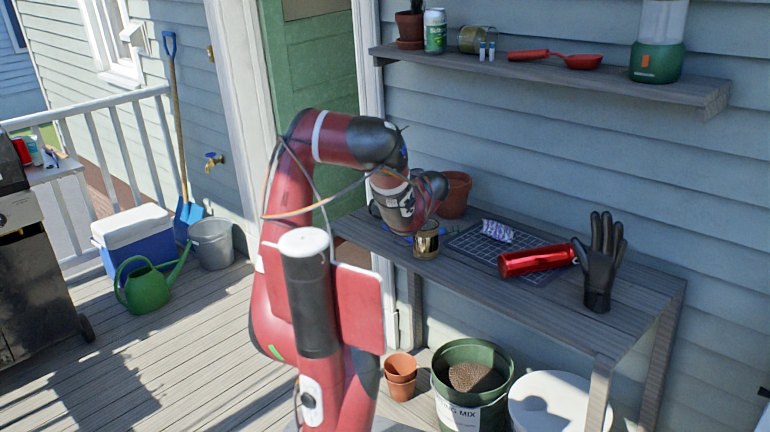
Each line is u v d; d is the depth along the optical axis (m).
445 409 1.953
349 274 0.925
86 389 2.497
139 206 3.341
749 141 1.304
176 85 3.189
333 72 3.186
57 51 4.622
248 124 2.920
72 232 3.224
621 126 1.501
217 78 2.941
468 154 1.916
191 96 3.213
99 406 2.402
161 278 2.996
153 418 2.325
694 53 1.328
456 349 2.099
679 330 1.598
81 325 2.661
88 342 2.744
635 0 1.377
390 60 1.874
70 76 4.585
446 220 1.887
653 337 1.674
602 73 1.378
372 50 1.802
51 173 2.413
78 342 2.792
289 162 1.124
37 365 2.660
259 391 2.428
